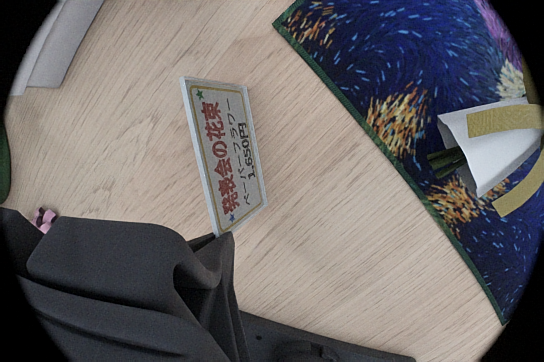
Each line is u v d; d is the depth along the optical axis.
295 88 0.165
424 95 0.149
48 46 0.159
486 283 0.167
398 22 0.143
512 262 0.160
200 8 0.164
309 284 0.196
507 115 0.094
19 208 0.249
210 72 0.173
